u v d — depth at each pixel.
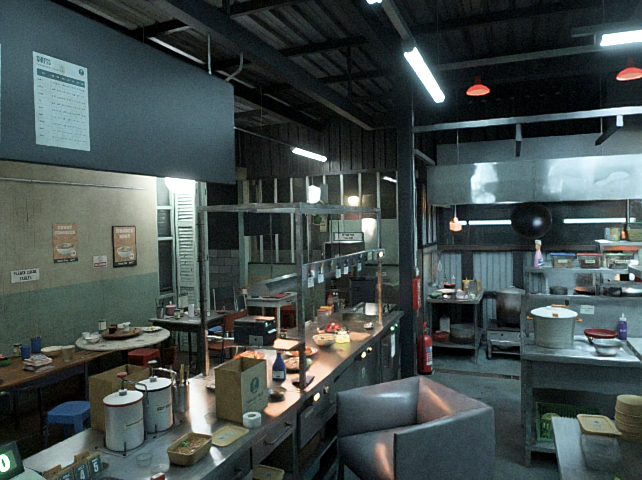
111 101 1.739
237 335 2.474
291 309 7.338
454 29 3.976
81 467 1.611
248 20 3.901
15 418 4.040
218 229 11.493
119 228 5.598
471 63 4.275
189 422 2.135
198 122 2.228
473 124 4.509
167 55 2.025
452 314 7.091
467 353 6.236
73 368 3.639
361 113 4.557
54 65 1.513
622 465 1.685
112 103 1.743
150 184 6.106
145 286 6.008
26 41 1.421
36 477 1.325
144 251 5.998
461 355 6.152
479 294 6.093
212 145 2.332
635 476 1.607
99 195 5.339
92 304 5.234
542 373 3.245
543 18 3.939
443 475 2.490
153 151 1.947
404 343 4.810
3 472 1.285
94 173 5.274
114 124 1.752
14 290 4.388
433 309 6.729
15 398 4.033
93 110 1.662
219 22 2.355
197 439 1.883
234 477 1.859
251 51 2.646
